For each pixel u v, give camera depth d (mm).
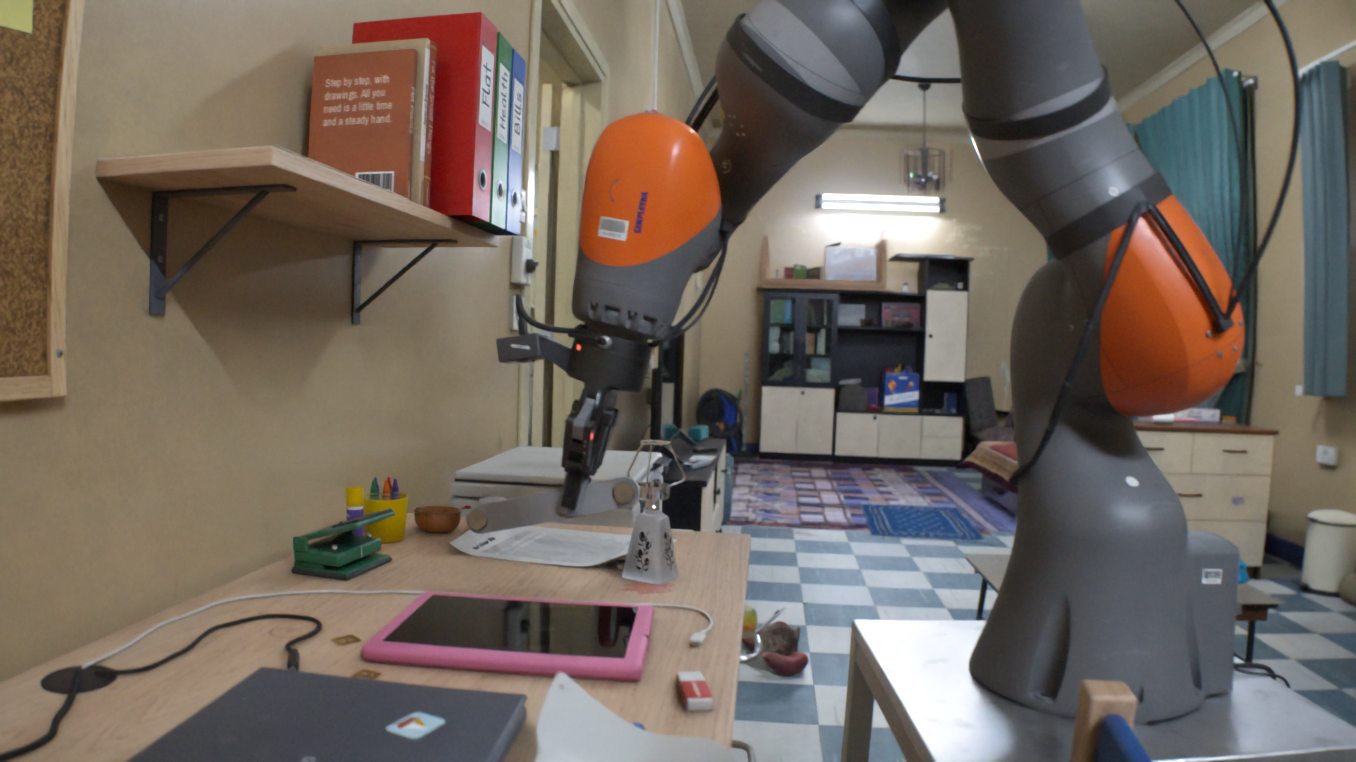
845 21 690
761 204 8320
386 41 1095
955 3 678
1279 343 4289
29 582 690
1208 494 3750
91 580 772
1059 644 755
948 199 8069
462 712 610
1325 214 3571
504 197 1297
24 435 685
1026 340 814
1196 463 3750
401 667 754
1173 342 679
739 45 722
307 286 1186
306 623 855
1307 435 3992
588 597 1001
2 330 644
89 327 764
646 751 570
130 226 814
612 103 3422
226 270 989
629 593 1022
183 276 858
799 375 7948
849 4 692
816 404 7944
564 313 3256
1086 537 745
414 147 1098
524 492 1519
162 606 883
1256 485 3712
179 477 914
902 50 752
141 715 605
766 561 4202
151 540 866
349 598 951
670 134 750
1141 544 727
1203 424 3940
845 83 713
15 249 652
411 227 1160
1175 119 5099
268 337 1091
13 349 657
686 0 5083
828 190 8223
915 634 969
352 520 1032
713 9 5215
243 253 1023
